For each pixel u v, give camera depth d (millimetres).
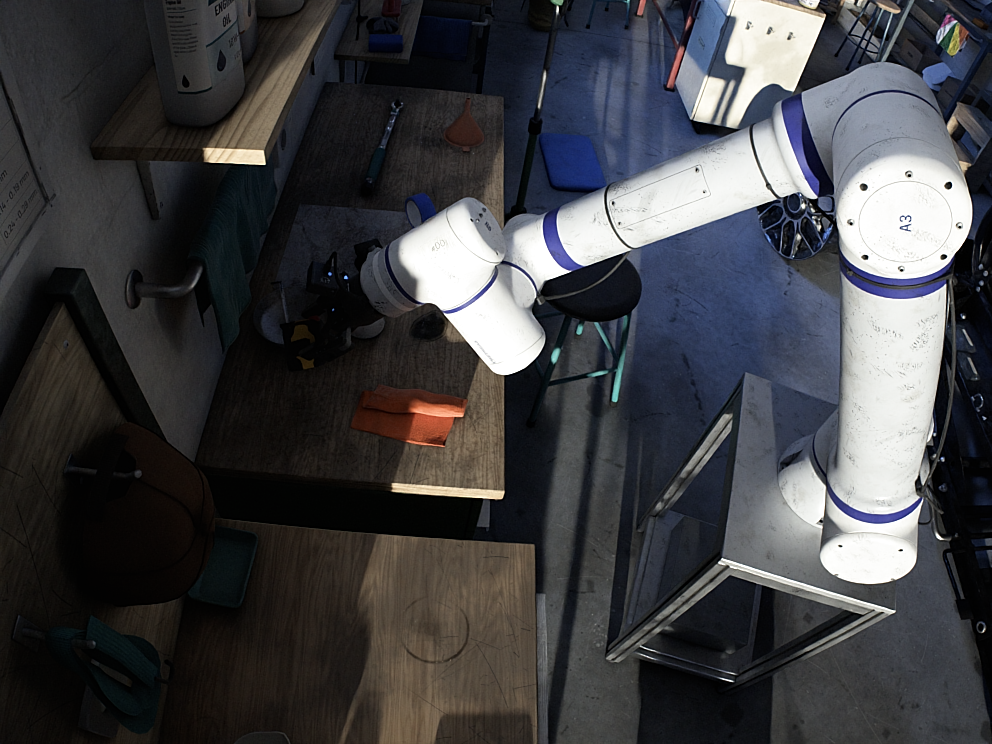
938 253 533
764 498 1184
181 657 828
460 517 1111
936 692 1696
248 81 672
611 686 1675
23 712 444
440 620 914
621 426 2205
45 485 504
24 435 469
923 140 503
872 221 543
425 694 847
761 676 1486
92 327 560
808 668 1739
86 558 532
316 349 986
